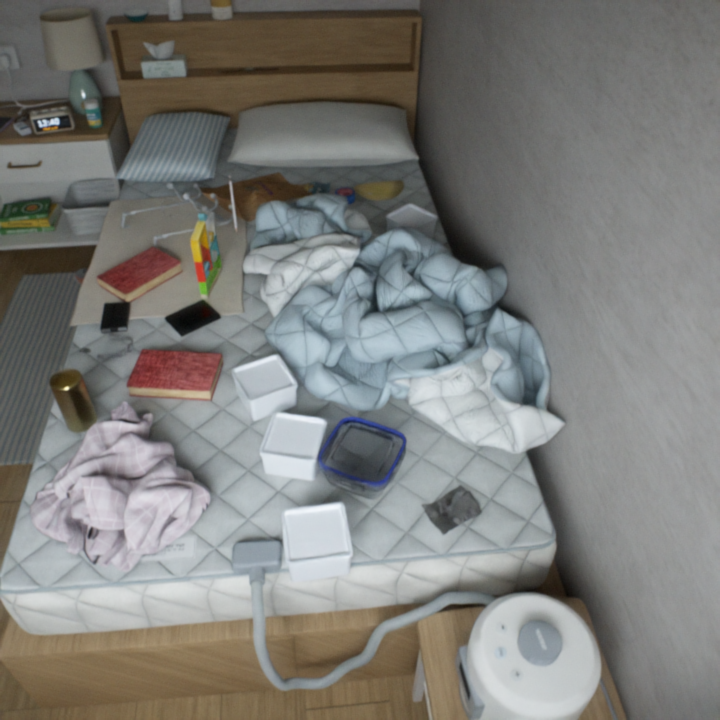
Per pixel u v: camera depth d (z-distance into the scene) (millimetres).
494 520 1308
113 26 2377
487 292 1588
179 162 2220
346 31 2576
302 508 1235
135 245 2004
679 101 906
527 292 1579
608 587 1232
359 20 2462
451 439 1461
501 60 1647
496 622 1074
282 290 1654
